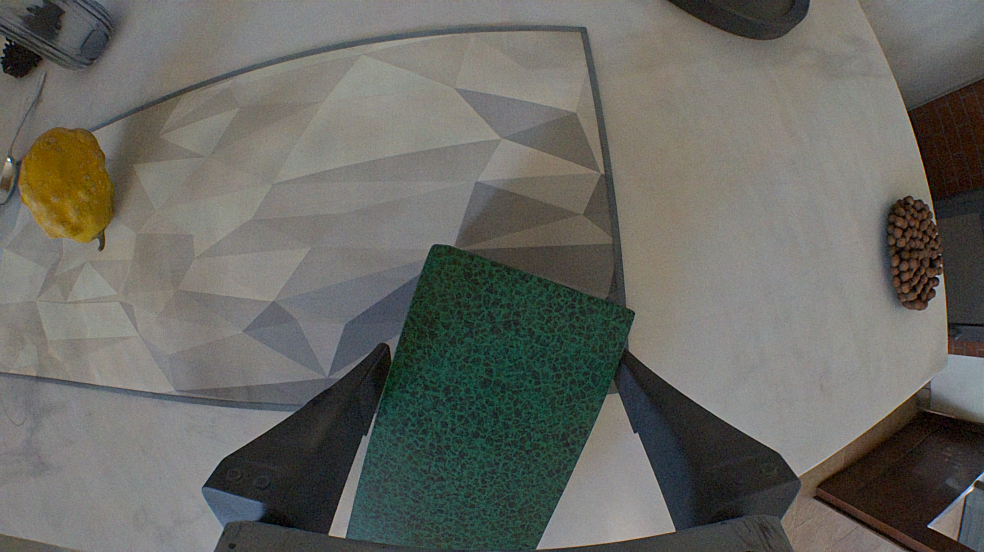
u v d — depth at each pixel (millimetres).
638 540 59
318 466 85
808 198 204
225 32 187
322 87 187
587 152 193
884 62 226
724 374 193
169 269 174
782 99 208
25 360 156
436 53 192
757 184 202
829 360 199
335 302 181
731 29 203
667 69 203
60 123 173
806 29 217
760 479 71
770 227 201
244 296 177
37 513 147
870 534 1126
